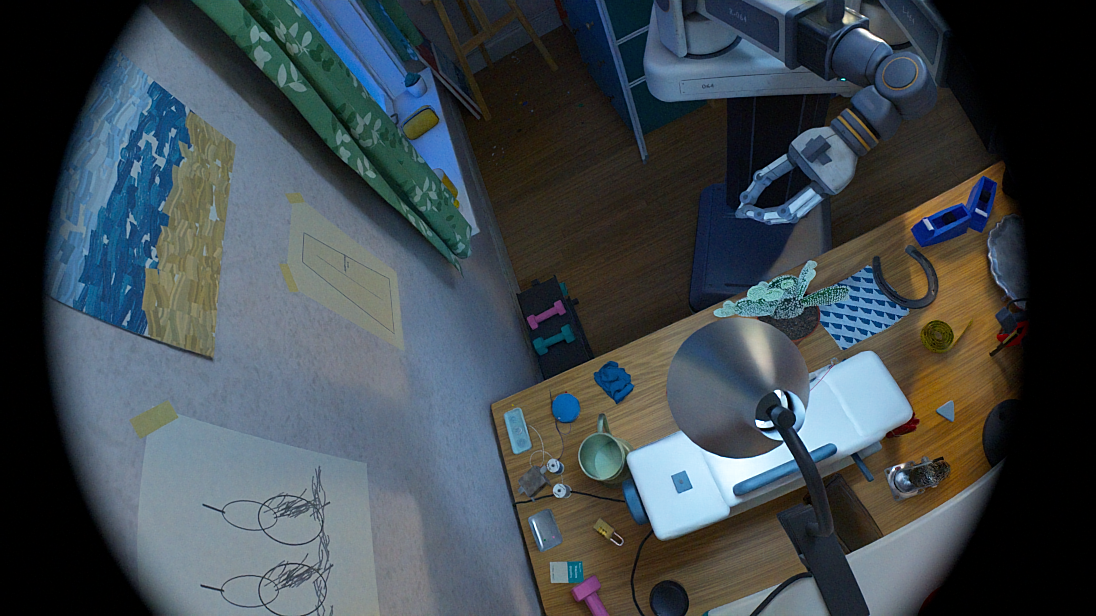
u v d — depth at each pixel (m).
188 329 0.408
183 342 0.397
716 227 1.567
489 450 0.986
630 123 2.126
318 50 0.752
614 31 1.698
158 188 0.437
